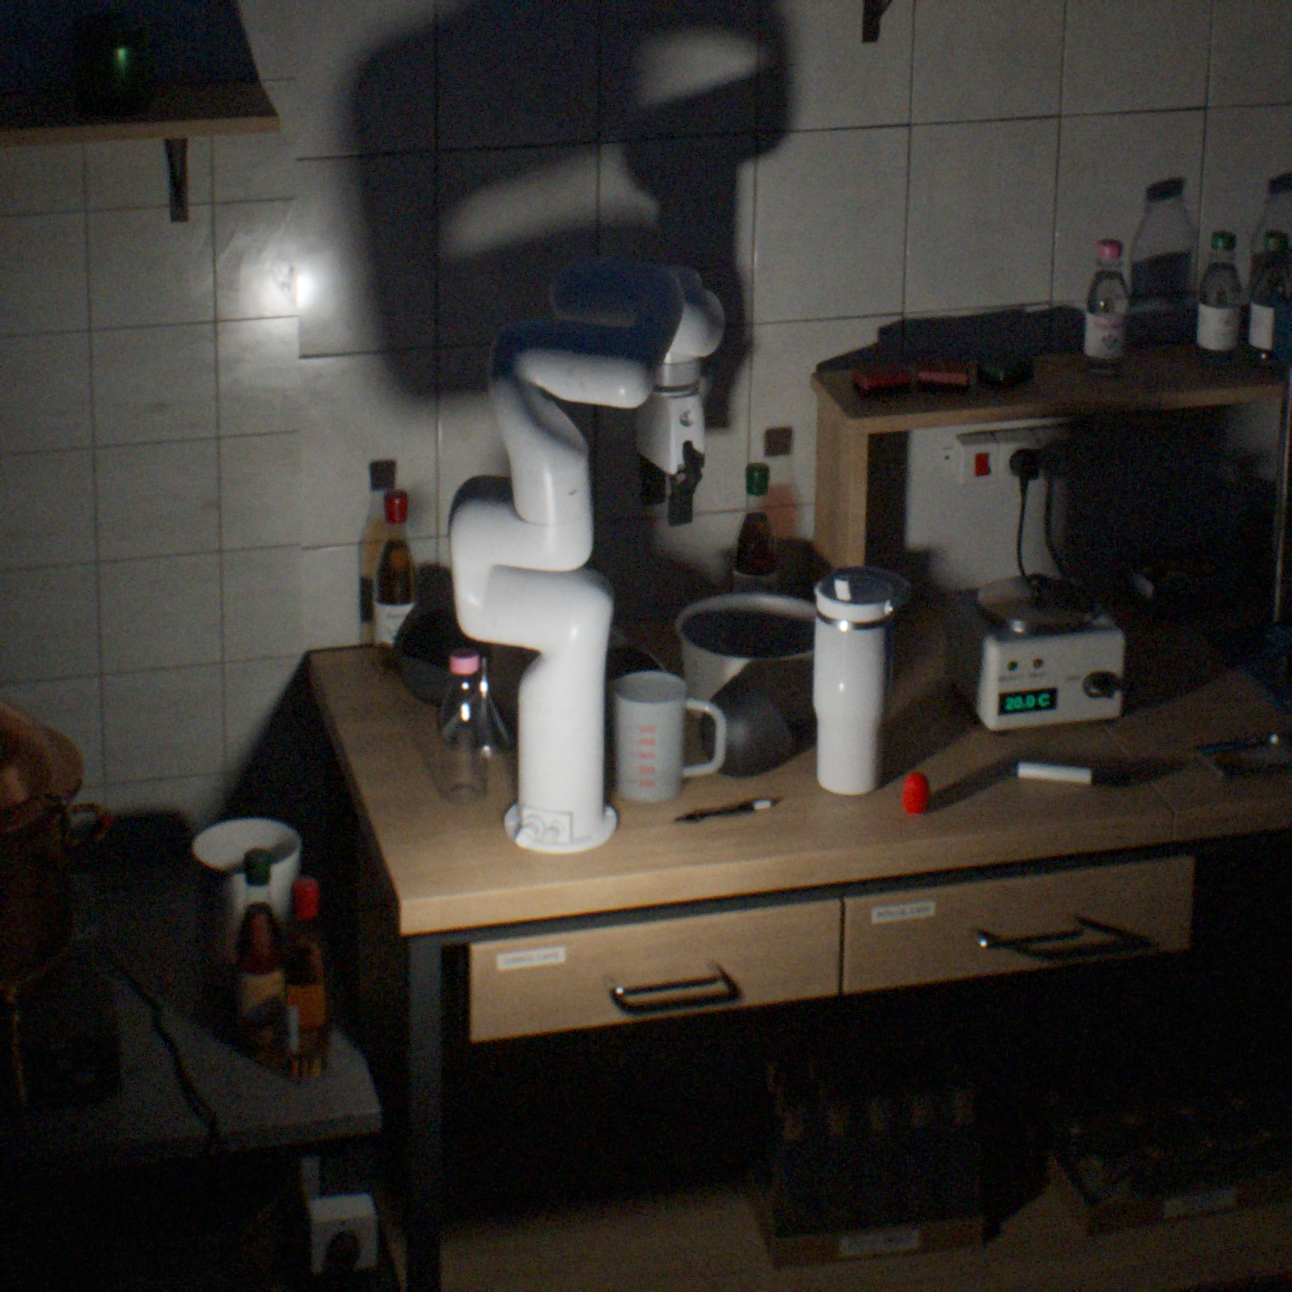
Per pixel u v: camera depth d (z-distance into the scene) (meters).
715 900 3.711
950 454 4.316
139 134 3.791
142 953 3.961
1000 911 3.813
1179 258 4.386
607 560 4.271
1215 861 4.652
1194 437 4.417
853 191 4.231
